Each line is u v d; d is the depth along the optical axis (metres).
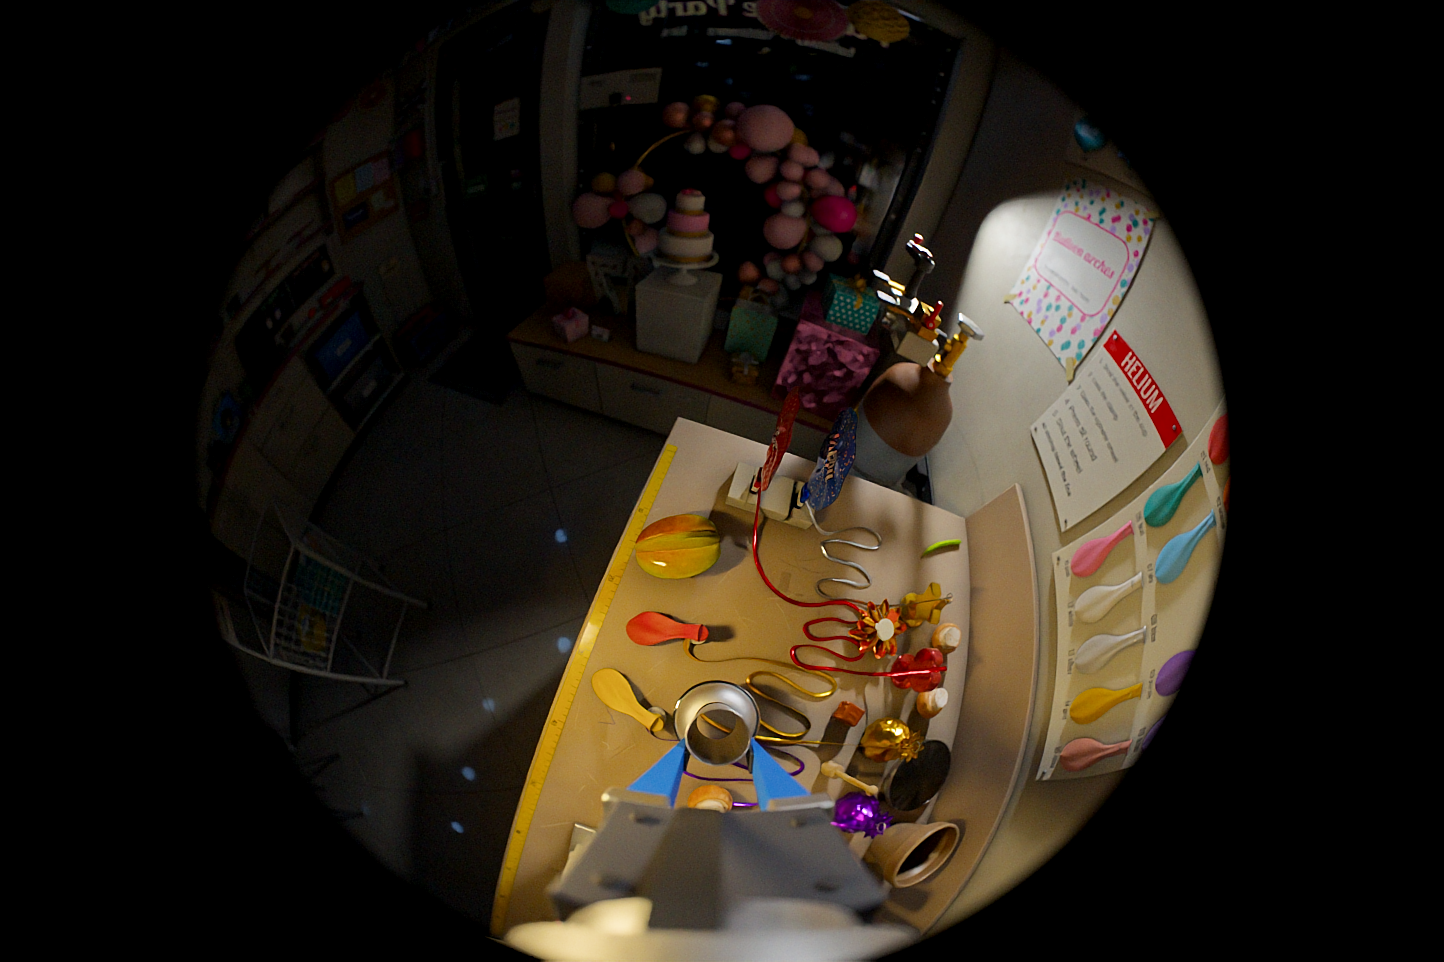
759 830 0.051
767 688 0.317
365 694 0.580
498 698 0.838
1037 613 0.249
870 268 1.119
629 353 1.236
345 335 0.903
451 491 1.258
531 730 0.800
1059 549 0.254
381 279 1.125
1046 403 0.332
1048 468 0.311
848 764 0.260
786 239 0.937
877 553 0.431
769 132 0.587
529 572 1.147
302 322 0.609
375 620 0.814
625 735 0.266
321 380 0.912
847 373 0.988
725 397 1.189
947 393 0.523
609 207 1.024
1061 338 0.286
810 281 1.138
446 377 1.638
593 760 0.241
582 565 1.206
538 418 1.562
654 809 0.062
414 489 1.214
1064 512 0.260
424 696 0.726
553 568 1.176
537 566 1.167
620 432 1.583
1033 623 0.244
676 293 0.997
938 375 0.502
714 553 0.352
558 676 0.949
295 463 0.691
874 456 0.654
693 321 1.075
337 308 0.749
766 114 0.537
